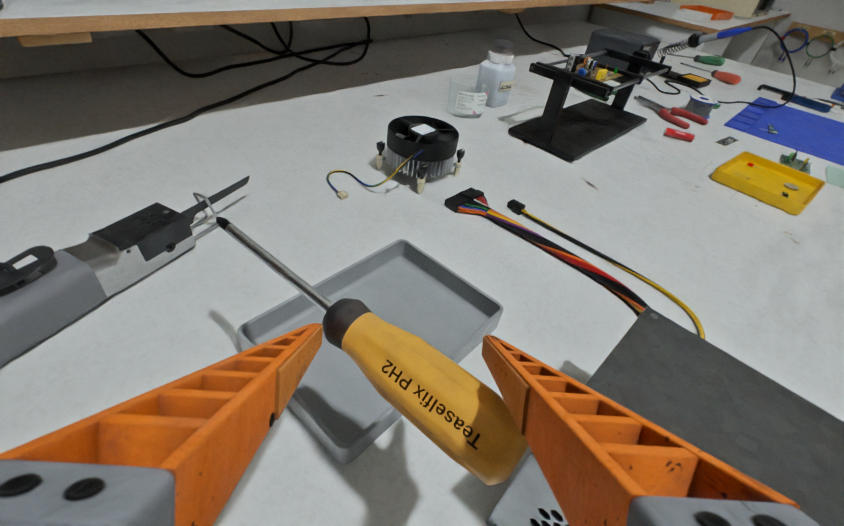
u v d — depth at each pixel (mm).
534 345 337
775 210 576
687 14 1541
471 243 434
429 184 518
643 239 479
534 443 112
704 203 567
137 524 55
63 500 56
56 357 280
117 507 55
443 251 418
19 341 269
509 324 352
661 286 416
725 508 65
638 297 381
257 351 132
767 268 463
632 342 235
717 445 192
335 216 442
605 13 1689
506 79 736
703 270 446
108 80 650
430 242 427
